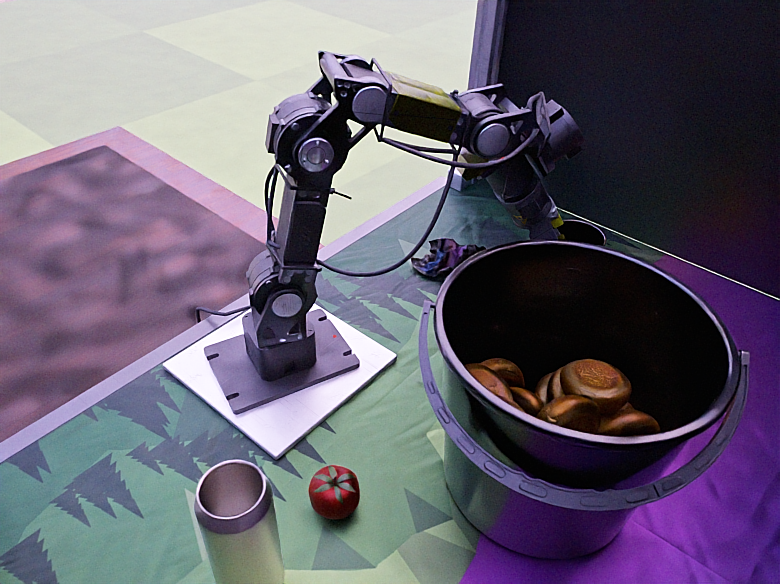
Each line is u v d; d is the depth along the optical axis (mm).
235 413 794
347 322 947
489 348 762
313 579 647
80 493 713
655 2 935
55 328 2125
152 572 647
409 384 857
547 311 749
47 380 1949
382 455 767
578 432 497
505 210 1205
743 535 703
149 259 2434
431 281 1030
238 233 2589
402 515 706
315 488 684
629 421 645
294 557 665
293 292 753
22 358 2015
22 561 651
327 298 988
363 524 696
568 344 769
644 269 674
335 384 840
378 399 834
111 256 2440
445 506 717
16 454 749
